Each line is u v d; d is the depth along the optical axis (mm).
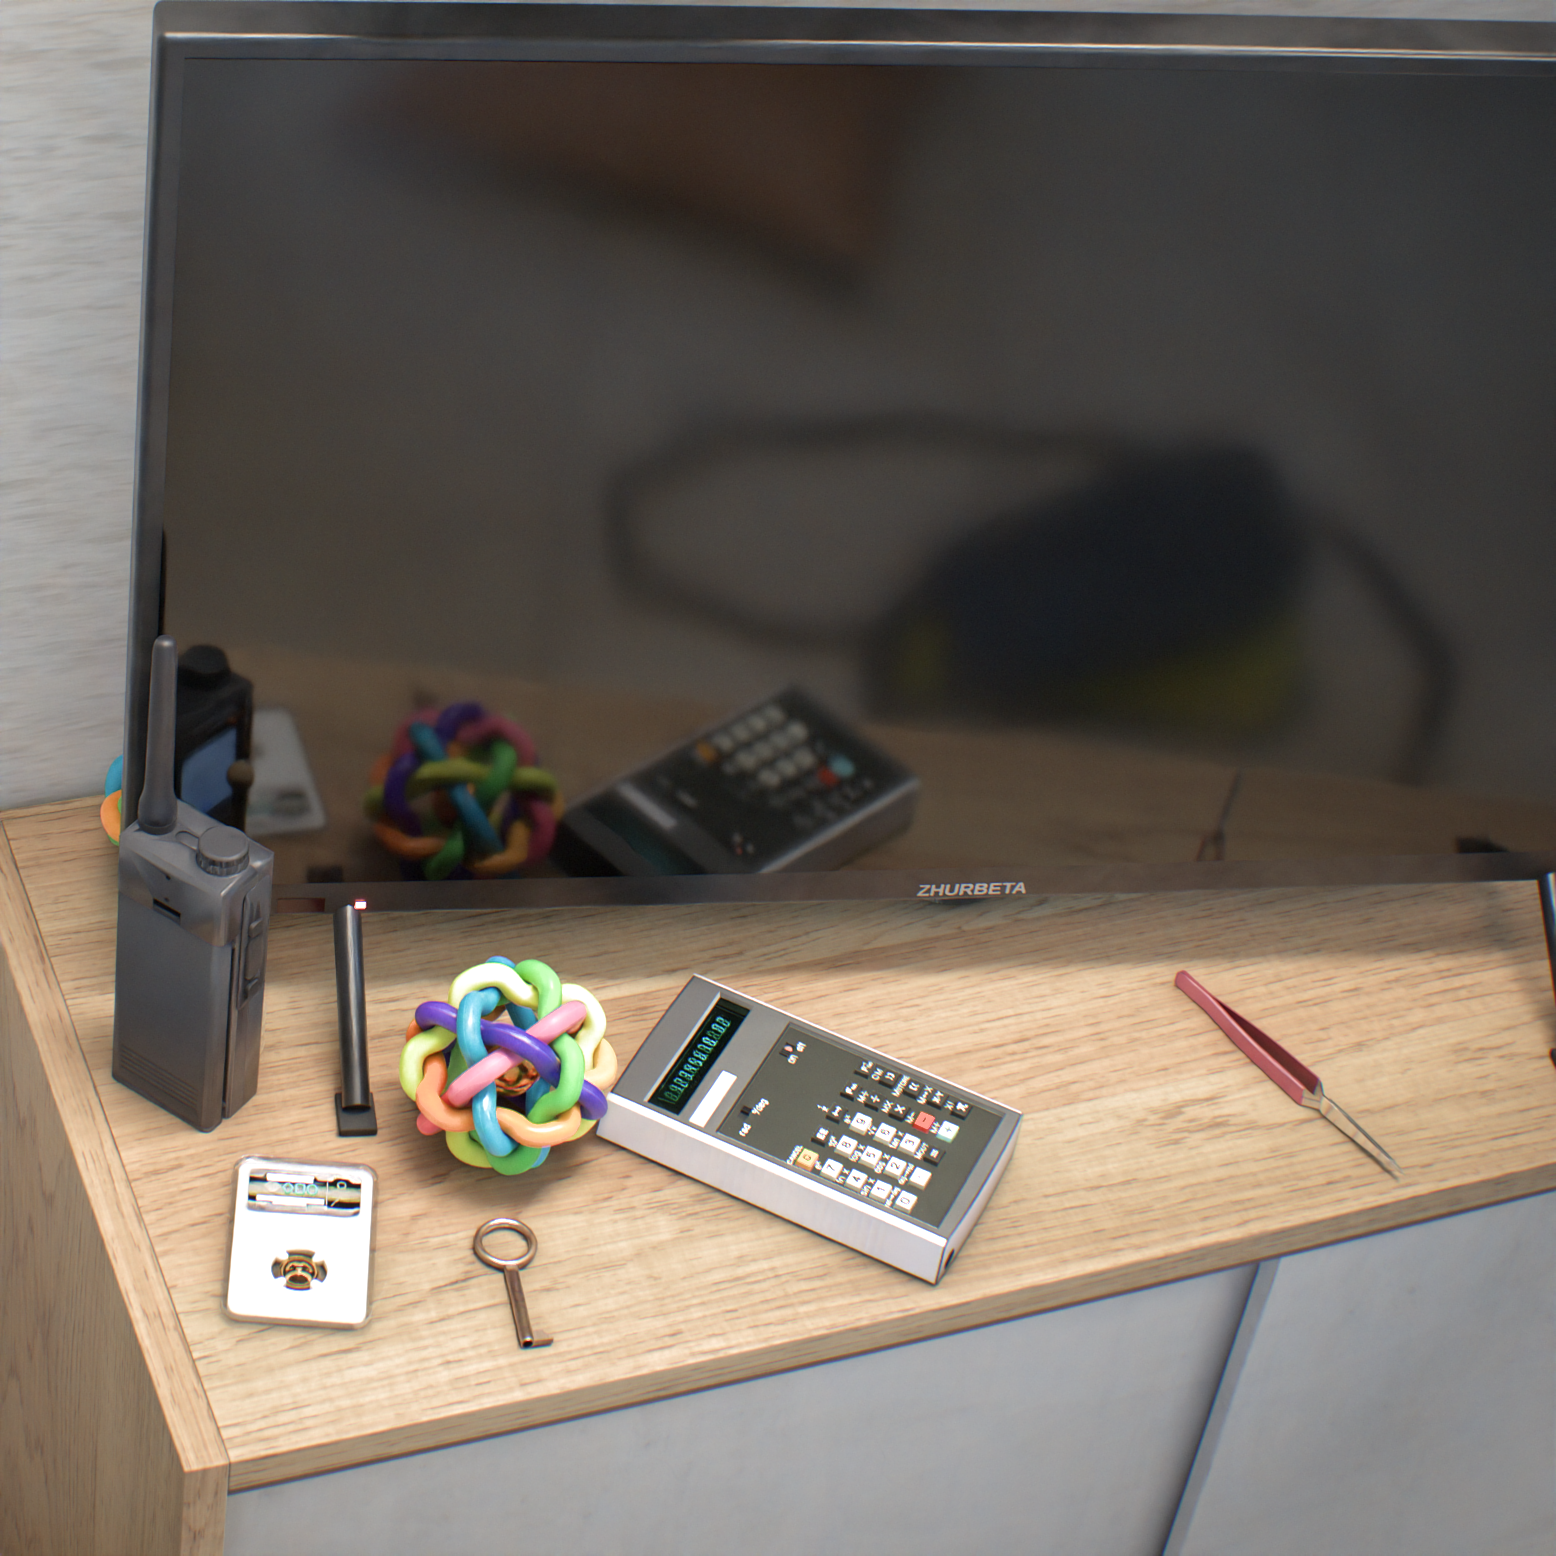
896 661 1557
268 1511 1509
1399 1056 1662
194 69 1346
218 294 1407
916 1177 1546
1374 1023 1677
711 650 1542
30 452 1604
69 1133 1564
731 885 1625
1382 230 1452
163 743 1486
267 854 1509
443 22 1360
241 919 1508
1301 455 1516
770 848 1614
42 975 1634
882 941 1694
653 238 1414
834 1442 1611
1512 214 1454
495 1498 1554
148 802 1504
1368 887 1748
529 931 1681
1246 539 1540
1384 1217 1599
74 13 1481
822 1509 1640
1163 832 1637
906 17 1391
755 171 1401
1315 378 1493
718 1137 1556
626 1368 1490
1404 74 1408
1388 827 1652
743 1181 1557
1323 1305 1640
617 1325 1507
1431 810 1649
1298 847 1653
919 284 1442
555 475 1477
